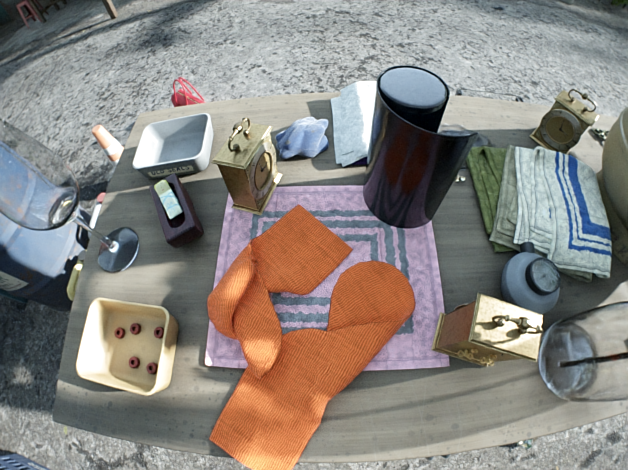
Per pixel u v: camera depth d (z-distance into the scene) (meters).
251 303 0.317
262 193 0.370
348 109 0.438
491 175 0.385
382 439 0.268
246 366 0.303
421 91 0.236
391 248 0.354
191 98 1.671
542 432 0.252
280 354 0.304
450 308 0.323
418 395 0.285
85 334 0.287
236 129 0.301
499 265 0.341
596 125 0.449
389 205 0.330
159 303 0.341
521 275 0.286
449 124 0.446
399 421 0.275
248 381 0.295
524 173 0.356
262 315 0.309
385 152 0.269
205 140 0.402
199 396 0.293
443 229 0.366
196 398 0.292
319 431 0.275
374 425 0.275
